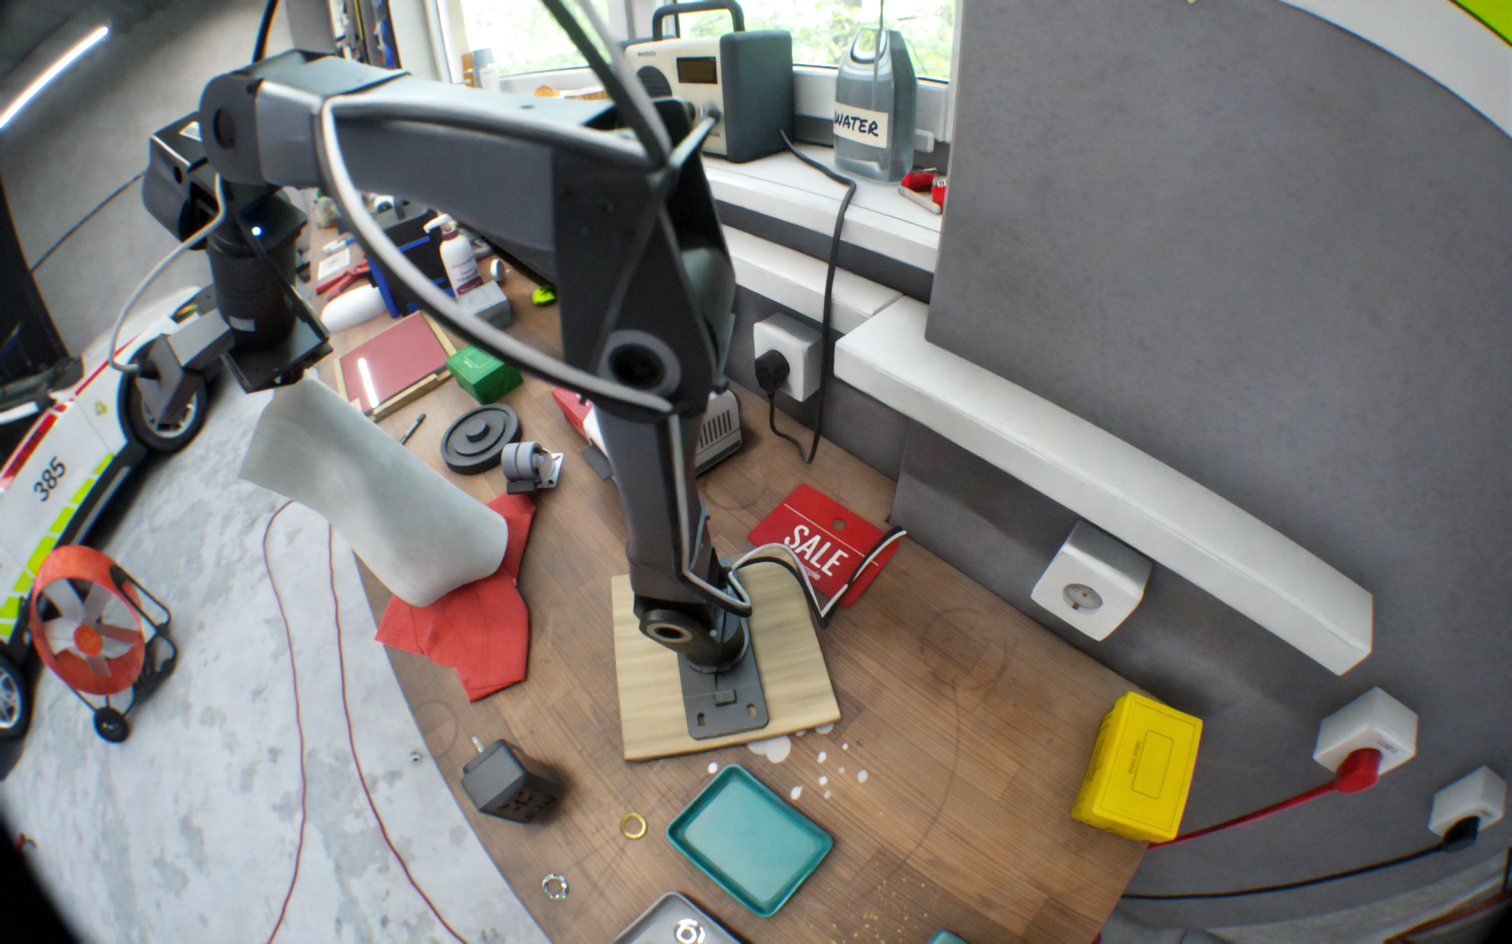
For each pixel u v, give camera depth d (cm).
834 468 68.7
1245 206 20.8
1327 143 15.2
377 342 93.8
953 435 39.7
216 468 192.5
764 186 53.4
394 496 42.1
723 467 69.3
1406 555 18.1
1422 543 16.8
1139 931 68.4
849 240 48.1
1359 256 16.4
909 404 41.5
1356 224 15.8
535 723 43.4
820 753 42.2
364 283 119.0
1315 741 27.2
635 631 50.0
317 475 38.4
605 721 44.2
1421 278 13.4
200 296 21.2
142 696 84.4
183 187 14.9
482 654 48.0
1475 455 12.4
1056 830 34.0
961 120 31.3
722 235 24.4
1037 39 24.5
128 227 243.1
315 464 37.7
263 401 237.8
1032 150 29.0
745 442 72.6
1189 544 27.9
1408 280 14.2
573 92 79.0
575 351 20.4
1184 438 30.4
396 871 81.5
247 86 12.1
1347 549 22.3
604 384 17.9
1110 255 28.8
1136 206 25.9
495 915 79.4
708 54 53.1
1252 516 28.1
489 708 44.0
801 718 43.3
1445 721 14.1
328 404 36.1
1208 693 36.7
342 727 110.5
